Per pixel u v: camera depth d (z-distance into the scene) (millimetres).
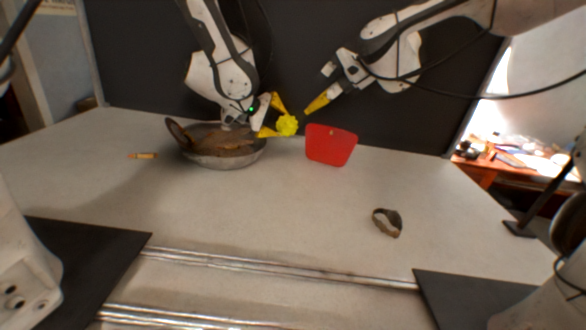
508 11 441
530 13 434
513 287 508
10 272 312
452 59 941
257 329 375
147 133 920
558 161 1743
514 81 1916
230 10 894
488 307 459
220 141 791
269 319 410
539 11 429
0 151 697
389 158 1043
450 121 1056
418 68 540
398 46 515
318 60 962
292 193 726
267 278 475
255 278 471
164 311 378
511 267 595
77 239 457
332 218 655
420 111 1041
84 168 685
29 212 528
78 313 353
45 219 486
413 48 586
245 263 472
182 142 766
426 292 468
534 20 442
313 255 539
